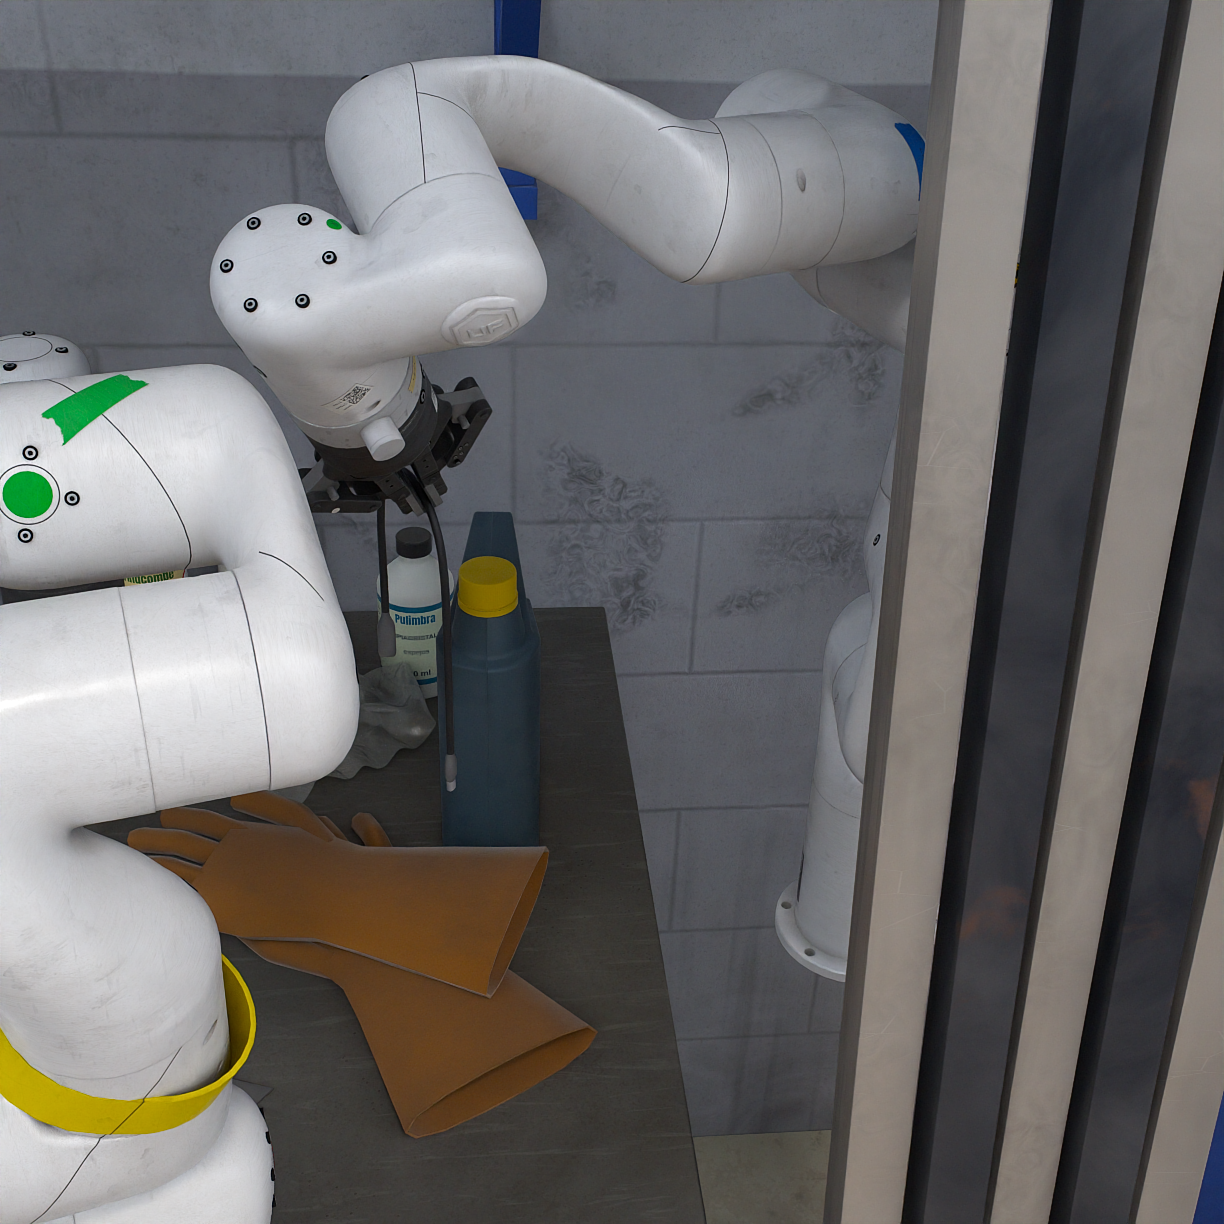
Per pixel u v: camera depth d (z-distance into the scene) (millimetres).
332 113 754
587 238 1480
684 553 1680
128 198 1421
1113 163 718
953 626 815
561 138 810
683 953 2008
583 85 786
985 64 698
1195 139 721
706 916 1976
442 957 1166
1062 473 778
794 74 899
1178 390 772
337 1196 1060
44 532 604
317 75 1378
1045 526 789
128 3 1332
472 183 726
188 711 546
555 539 1656
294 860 1263
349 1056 1161
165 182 1416
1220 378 772
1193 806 868
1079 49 696
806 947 1257
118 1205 700
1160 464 788
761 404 1592
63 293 1463
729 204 789
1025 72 701
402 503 985
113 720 537
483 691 1208
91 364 1503
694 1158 1096
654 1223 1051
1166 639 835
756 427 1606
